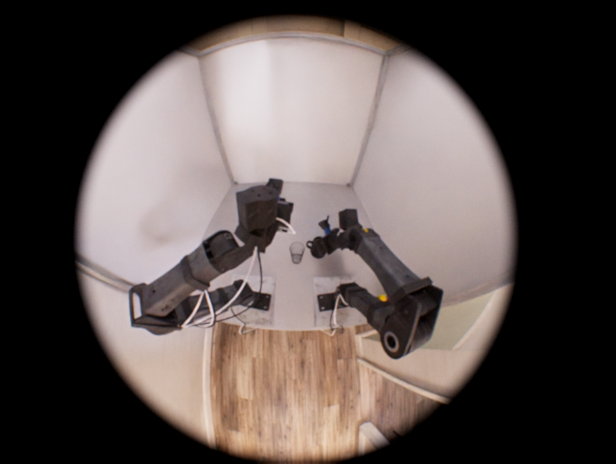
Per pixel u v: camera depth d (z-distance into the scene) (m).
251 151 0.786
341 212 0.391
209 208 0.725
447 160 0.195
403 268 0.176
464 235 0.178
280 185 0.274
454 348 0.142
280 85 0.418
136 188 0.217
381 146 0.541
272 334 0.940
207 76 0.281
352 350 0.837
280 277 0.549
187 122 0.355
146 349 0.243
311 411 0.492
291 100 0.501
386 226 0.599
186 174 0.470
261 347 0.861
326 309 0.450
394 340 0.124
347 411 0.459
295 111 0.562
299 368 0.760
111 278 0.128
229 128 0.615
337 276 0.554
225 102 0.458
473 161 0.107
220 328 0.919
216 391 0.529
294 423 0.409
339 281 0.529
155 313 0.117
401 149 0.399
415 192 0.376
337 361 0.787
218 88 0.369
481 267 0.115
